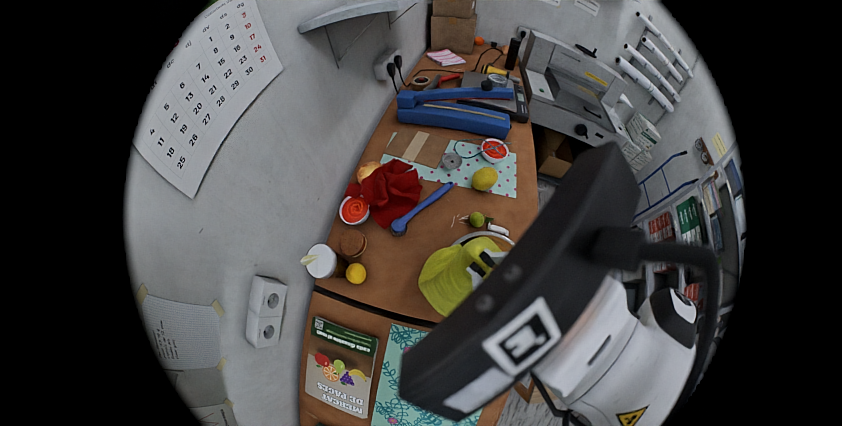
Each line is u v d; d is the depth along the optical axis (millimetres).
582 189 54
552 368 61
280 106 277
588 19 560
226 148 182
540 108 872
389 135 721
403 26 642
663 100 608
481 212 601
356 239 540
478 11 886
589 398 55
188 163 104
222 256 202
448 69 930
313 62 307
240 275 248
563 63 775
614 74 637
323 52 319
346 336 442
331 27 286
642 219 1019
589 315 65
